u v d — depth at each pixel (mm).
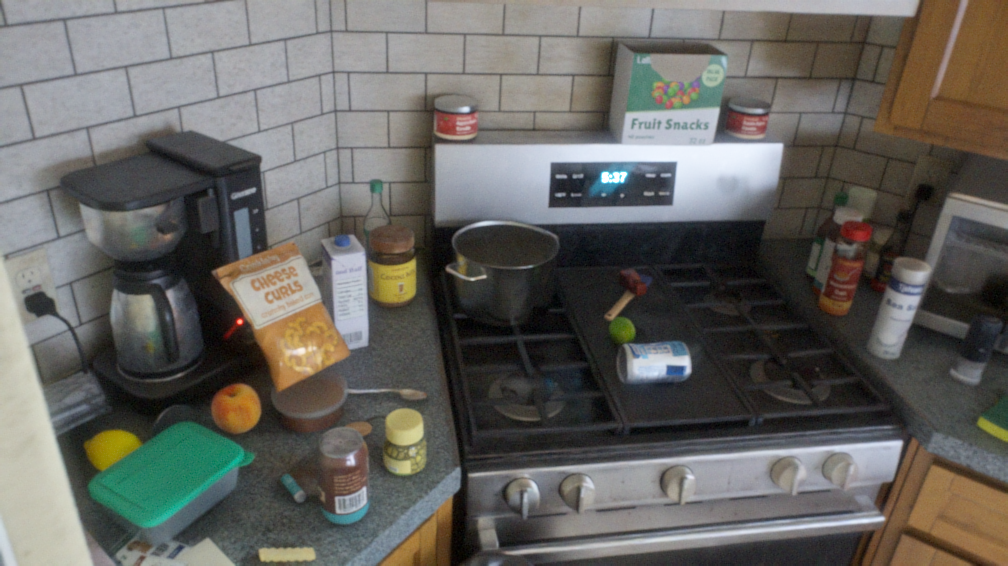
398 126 1600
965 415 1299
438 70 1558
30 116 1088
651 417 1263
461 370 1343
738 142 1644
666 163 1628
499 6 1517
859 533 1426
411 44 1524
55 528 385
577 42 1578
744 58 1655
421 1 1488
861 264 1518
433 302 1692
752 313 1635
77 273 1219
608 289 1636
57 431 1066
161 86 1235
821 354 1464
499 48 1557
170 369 1187
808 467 1294
